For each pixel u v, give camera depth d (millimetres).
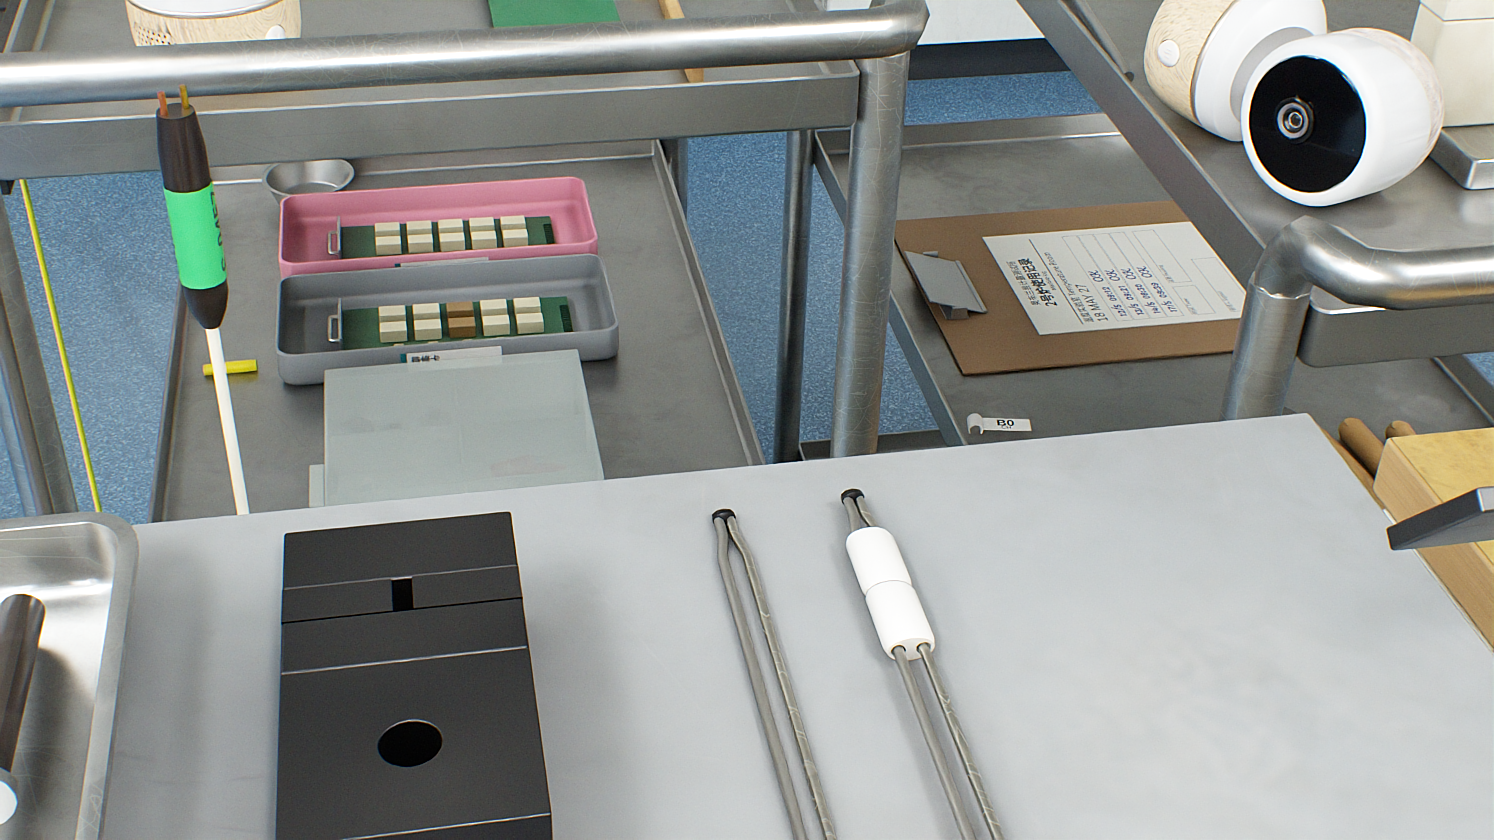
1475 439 643
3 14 1034
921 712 473
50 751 460
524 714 423
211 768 458
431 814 398
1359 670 499
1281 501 561
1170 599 521
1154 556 537
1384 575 533
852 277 897
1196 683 493
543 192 1466
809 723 477
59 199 2484
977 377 1310
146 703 476
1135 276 1426
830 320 2284
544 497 552
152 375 2142
